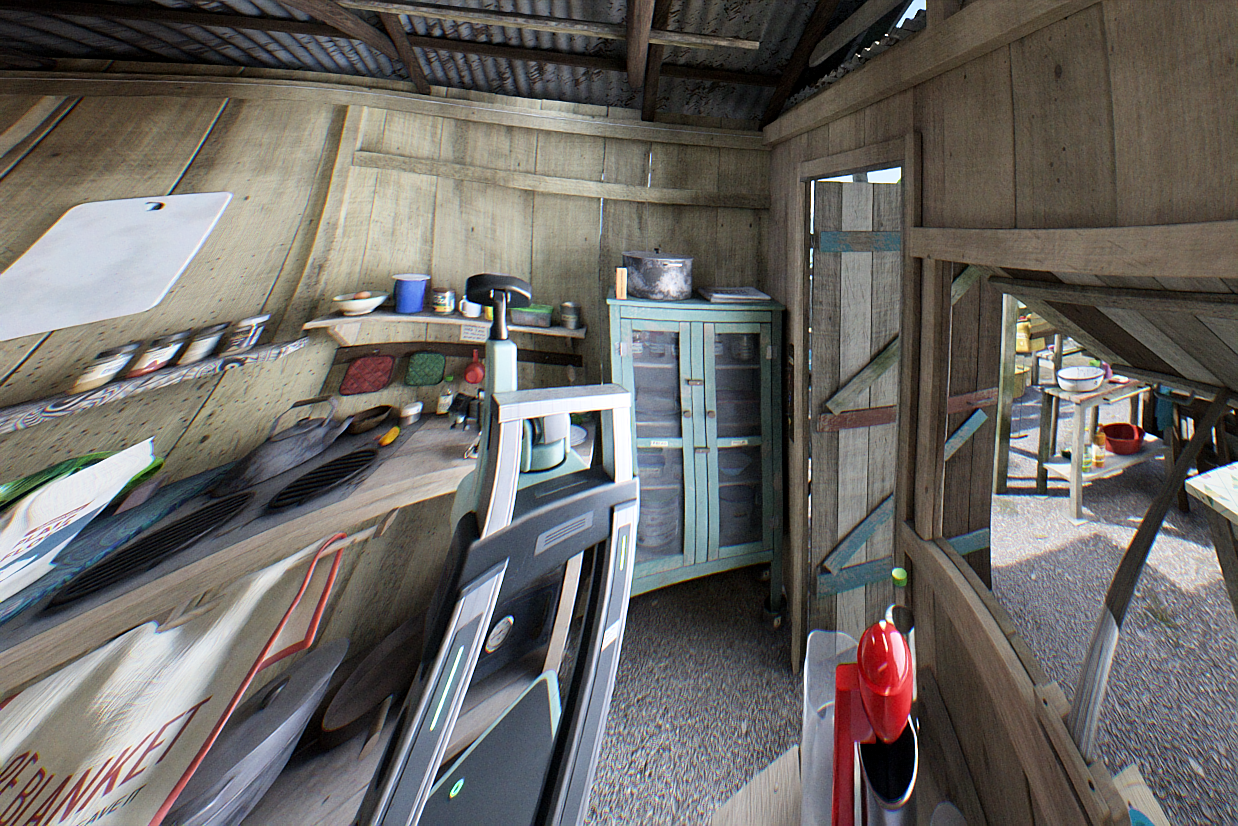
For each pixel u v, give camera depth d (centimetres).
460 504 126.5
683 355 210.4
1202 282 69.5
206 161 195.0
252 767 156.2
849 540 187.5
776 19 236.8
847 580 182.8
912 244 132.4
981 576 203.7
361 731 164.3
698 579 209.5
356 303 185.5
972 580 91.5
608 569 129.8
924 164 138.8
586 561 200.4
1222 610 208.0
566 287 237.9
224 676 142.9
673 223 265.3
